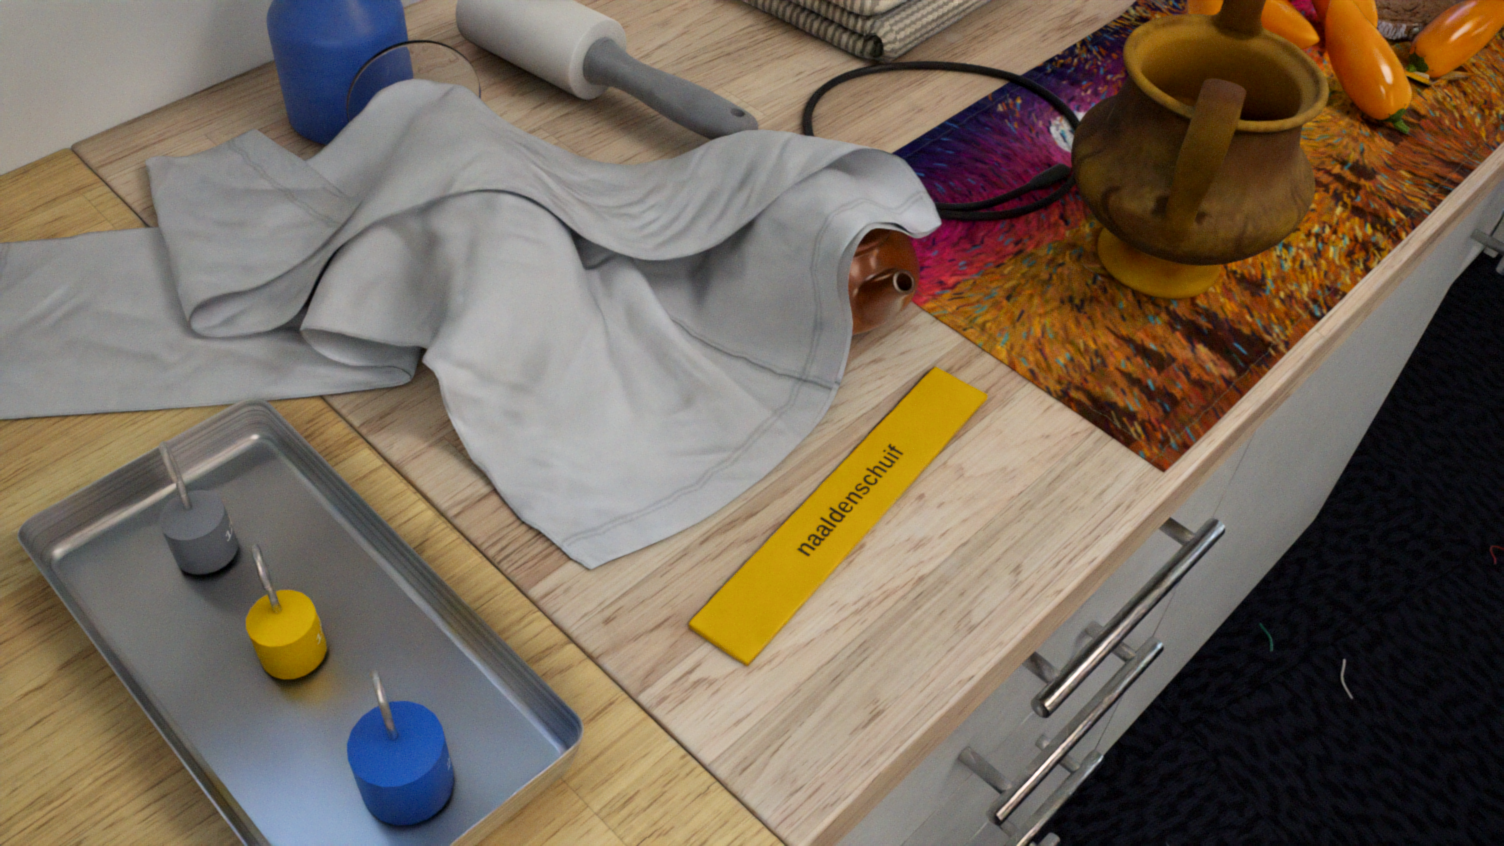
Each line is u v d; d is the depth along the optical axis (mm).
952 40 883
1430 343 1842
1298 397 923
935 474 617
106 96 758
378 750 460
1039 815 882
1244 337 694
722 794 501
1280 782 1357
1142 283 707
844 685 537
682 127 797
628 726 519
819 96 821
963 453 627
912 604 566
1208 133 586
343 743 503
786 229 639
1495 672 1463
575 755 497
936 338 681
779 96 825
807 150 656
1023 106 832
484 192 620
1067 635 787
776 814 496
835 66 853
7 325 649
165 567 554
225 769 493
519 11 792
